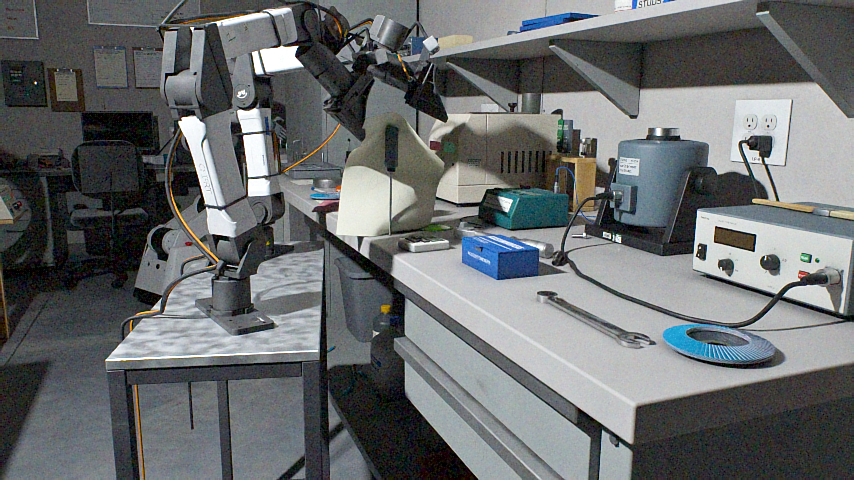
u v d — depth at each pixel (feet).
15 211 9.932
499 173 5.910
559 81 6.588
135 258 15.744
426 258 3.832
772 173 4.364
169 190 3.572
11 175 14.336
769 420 2.410
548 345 2.421
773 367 2.225
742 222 3.122
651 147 4.035
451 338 3.475
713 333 2.477
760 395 2.134
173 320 3.532
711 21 4.077
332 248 9.982
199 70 3.093
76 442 7.594
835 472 2.859
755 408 2.136
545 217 4.802
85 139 16.171
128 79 16.963
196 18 3.360
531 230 4.750
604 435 2.275
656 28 4.435
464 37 7.285
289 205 12.508
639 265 3.689
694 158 4.024
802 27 3.433
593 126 6.122
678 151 3.994
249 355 3.063
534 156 6.014
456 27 8.726
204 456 7.305
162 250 12.478
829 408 2.527
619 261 3.784
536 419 2.706
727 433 2.338
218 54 3.160
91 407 8.486
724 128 4.709
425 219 4.668
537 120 5.958
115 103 16.950
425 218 4.665
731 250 3.194
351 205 4.499
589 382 2.141
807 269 2.821
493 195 5.020
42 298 13.333
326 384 5.878
